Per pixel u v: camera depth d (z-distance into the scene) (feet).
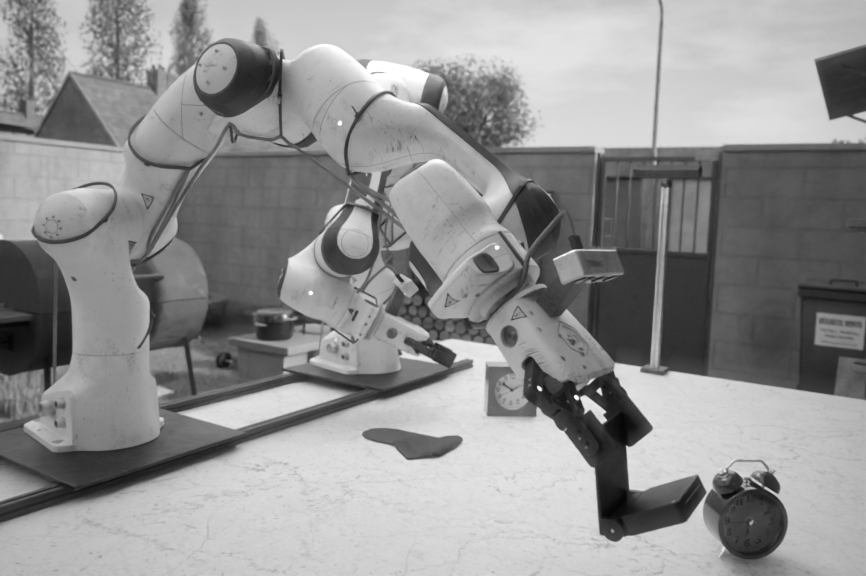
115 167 24.889
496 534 2.917
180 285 11.376
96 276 3.366
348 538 2.831
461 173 2.926
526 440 4.160
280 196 24.091
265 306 24.701
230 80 2.949
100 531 2.804
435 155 2.962
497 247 2.271
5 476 3.317
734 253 16.854
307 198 23.488
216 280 25.884
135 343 3.556
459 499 3.261
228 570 2.545
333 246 3.985
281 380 5.202
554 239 2.694
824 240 15.876
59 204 3.195
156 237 3.605
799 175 16.065
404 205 2.447
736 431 4.502
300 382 5.334
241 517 2.983
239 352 14.559
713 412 4.936
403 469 3.614
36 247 9.850
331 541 2.799
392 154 2.933
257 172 24.578
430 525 2.978
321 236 4.189
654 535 2.963
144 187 3.518
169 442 3.624
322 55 3.016
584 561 2.715
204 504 3.097
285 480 3.407
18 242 9.818
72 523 2.864
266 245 24.533
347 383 5.056
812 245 16.003
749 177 16.601
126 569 2.522
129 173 3.572
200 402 4.591
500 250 2.269
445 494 3.313
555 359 2.081
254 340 14.348
